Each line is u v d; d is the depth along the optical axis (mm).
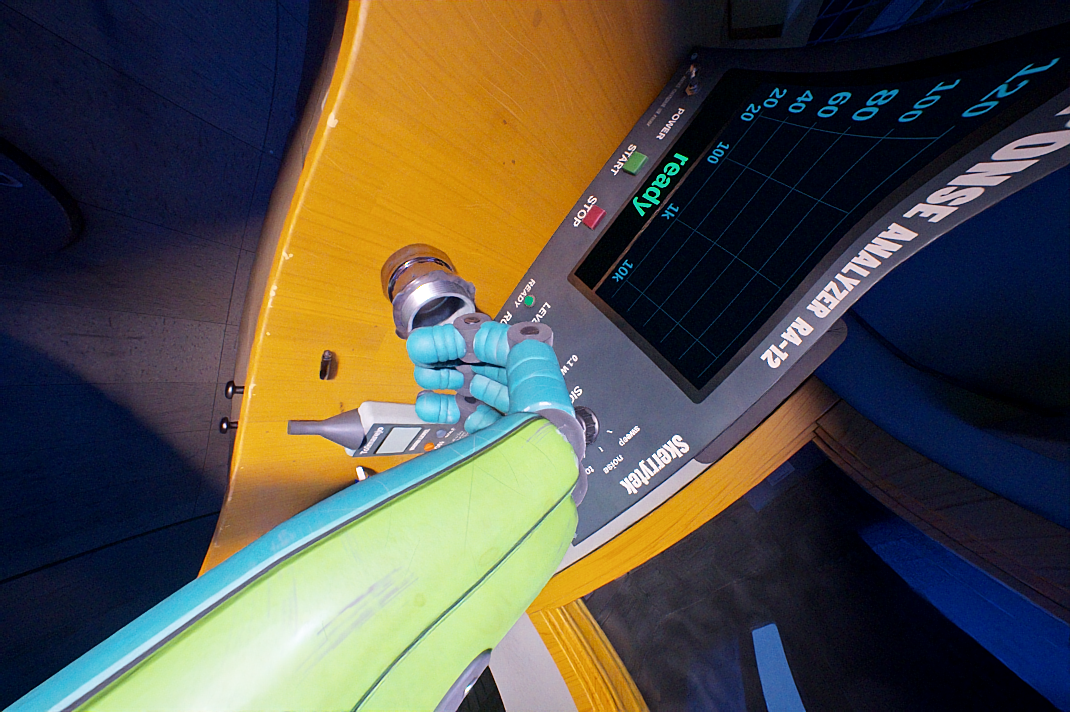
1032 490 254
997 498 253
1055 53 111
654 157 204
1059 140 107
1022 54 114
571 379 232
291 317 181
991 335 268
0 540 995
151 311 726
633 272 208
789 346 146
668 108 199
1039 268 264
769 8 180
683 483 436
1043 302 261
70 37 500
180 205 628
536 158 205
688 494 417
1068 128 107
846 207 132
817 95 143
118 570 1322
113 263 646
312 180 137
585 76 176
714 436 166
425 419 124
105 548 1198
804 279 143
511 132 181
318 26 382
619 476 200
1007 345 264
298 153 348
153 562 1397
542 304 256
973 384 269
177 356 823
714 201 176
